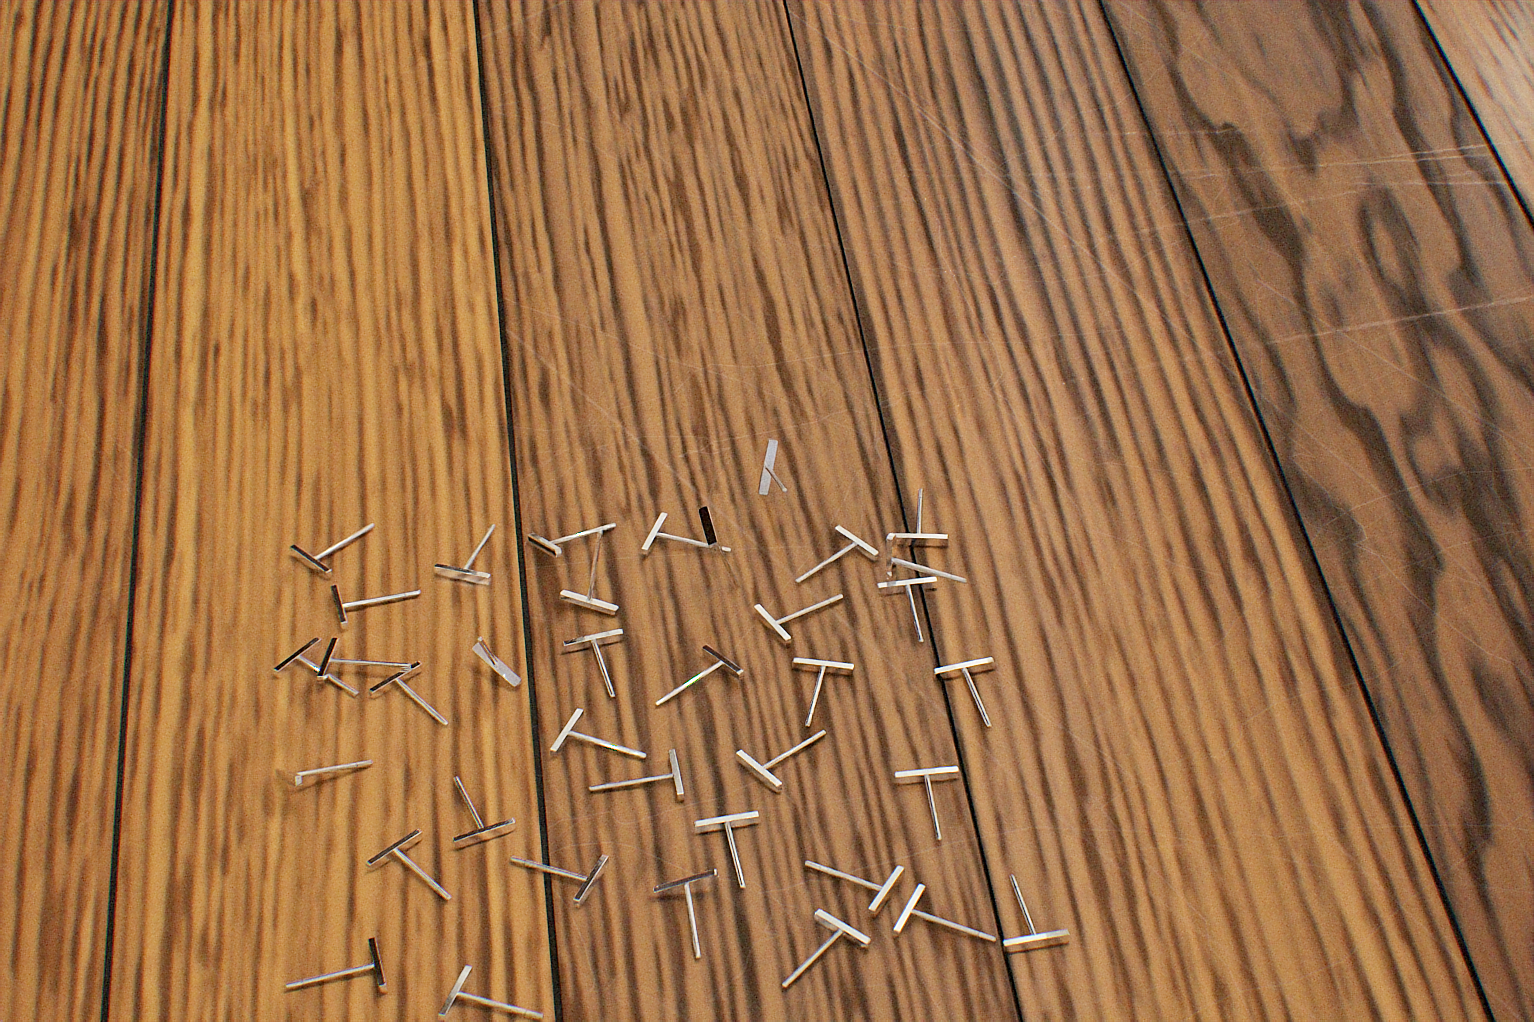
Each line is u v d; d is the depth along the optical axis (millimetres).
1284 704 427
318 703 433
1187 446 470
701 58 560
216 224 525
